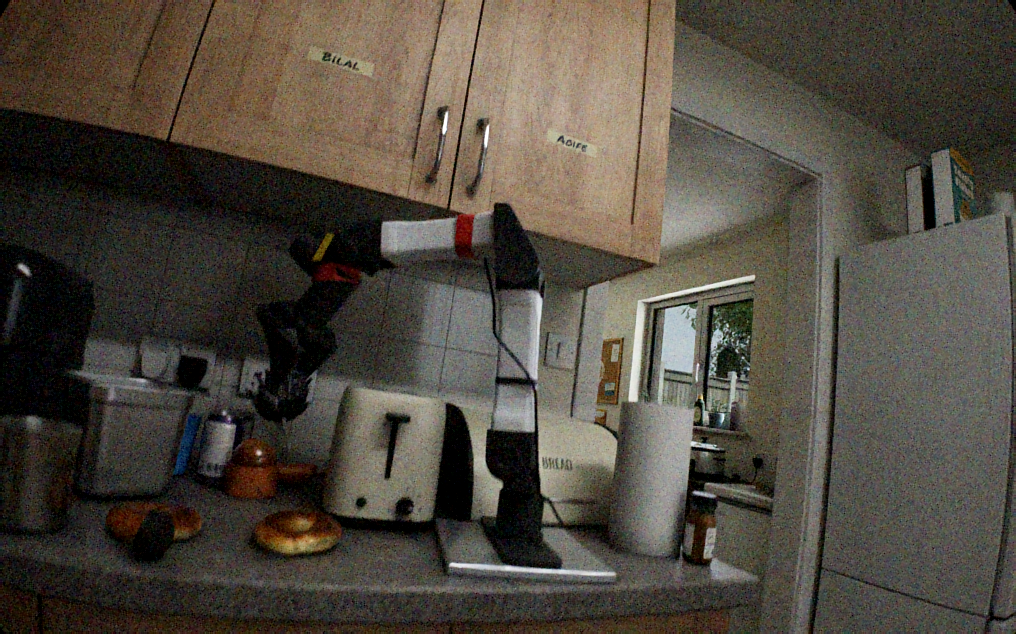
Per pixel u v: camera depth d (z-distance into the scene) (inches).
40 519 16.75
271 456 30.37
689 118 59.74
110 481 22.86
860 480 57.58
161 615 17.66
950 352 50.38
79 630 16.41
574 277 47.56
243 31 30.30
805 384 64.42
